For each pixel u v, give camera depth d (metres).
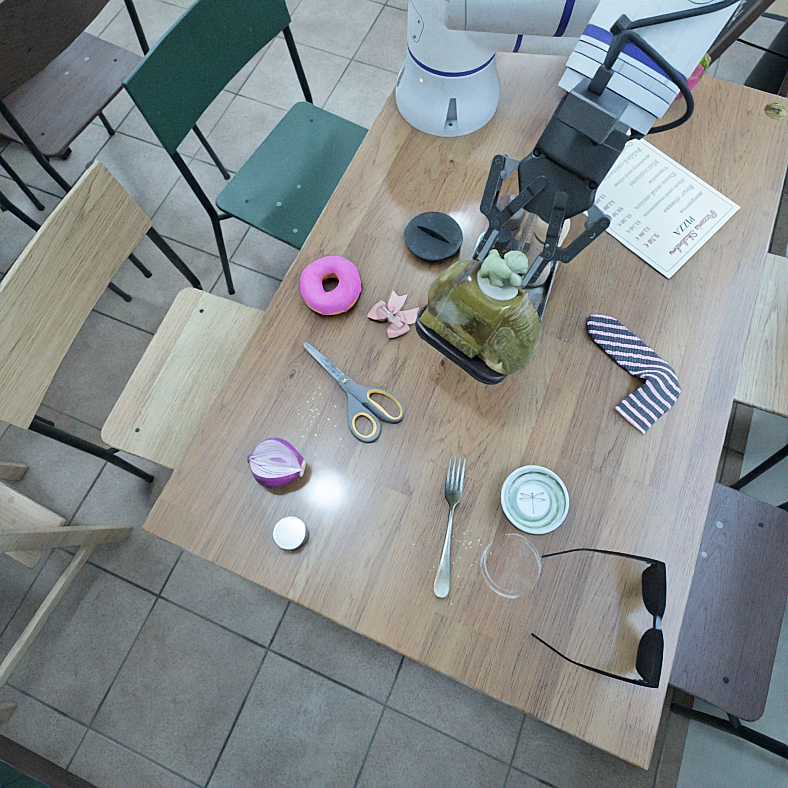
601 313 0.876
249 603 1.427
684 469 0.789
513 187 0.963
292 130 1.389
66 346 0.975
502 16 0.527
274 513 0.771
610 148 0.480
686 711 1.223
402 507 0.772
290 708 1.344
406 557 0.749
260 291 1.747
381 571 0.743
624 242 0.918
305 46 2.119
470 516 0.768
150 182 1.899
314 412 0.822
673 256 0.908
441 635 0.715
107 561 1.466
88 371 1.656
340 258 0.871
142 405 1.137
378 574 0.742
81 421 1.603
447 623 0.720
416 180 0.969
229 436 0.810
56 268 0.918
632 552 0.750
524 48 0.856
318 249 0.921
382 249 0.920
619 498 0.775
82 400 1.624
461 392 0.831
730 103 1.026
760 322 1.194
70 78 1.455
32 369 0.918
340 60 2.093
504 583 0.737
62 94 1.436
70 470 1.551
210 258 1.791
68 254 0.931
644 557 0.696
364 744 1.317
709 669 0.962
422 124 0.992
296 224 1.290
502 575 0.740
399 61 2.089
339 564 0.747
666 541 0.754
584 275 0.900
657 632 0.669
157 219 1.845
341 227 0.936
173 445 1.108
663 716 1.333
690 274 0.900
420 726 1.329
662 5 0.408
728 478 1.532
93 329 1.705
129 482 1.539
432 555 0.750
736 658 0.968
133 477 1.544
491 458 0.796
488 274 0.582
